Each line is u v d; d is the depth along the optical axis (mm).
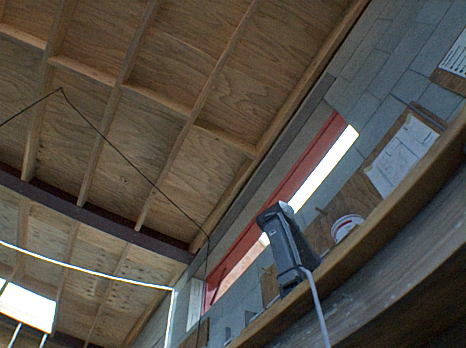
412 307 465
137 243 2881
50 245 3222
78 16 1916
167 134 2472
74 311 4015
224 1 1906
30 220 3010
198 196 2821
